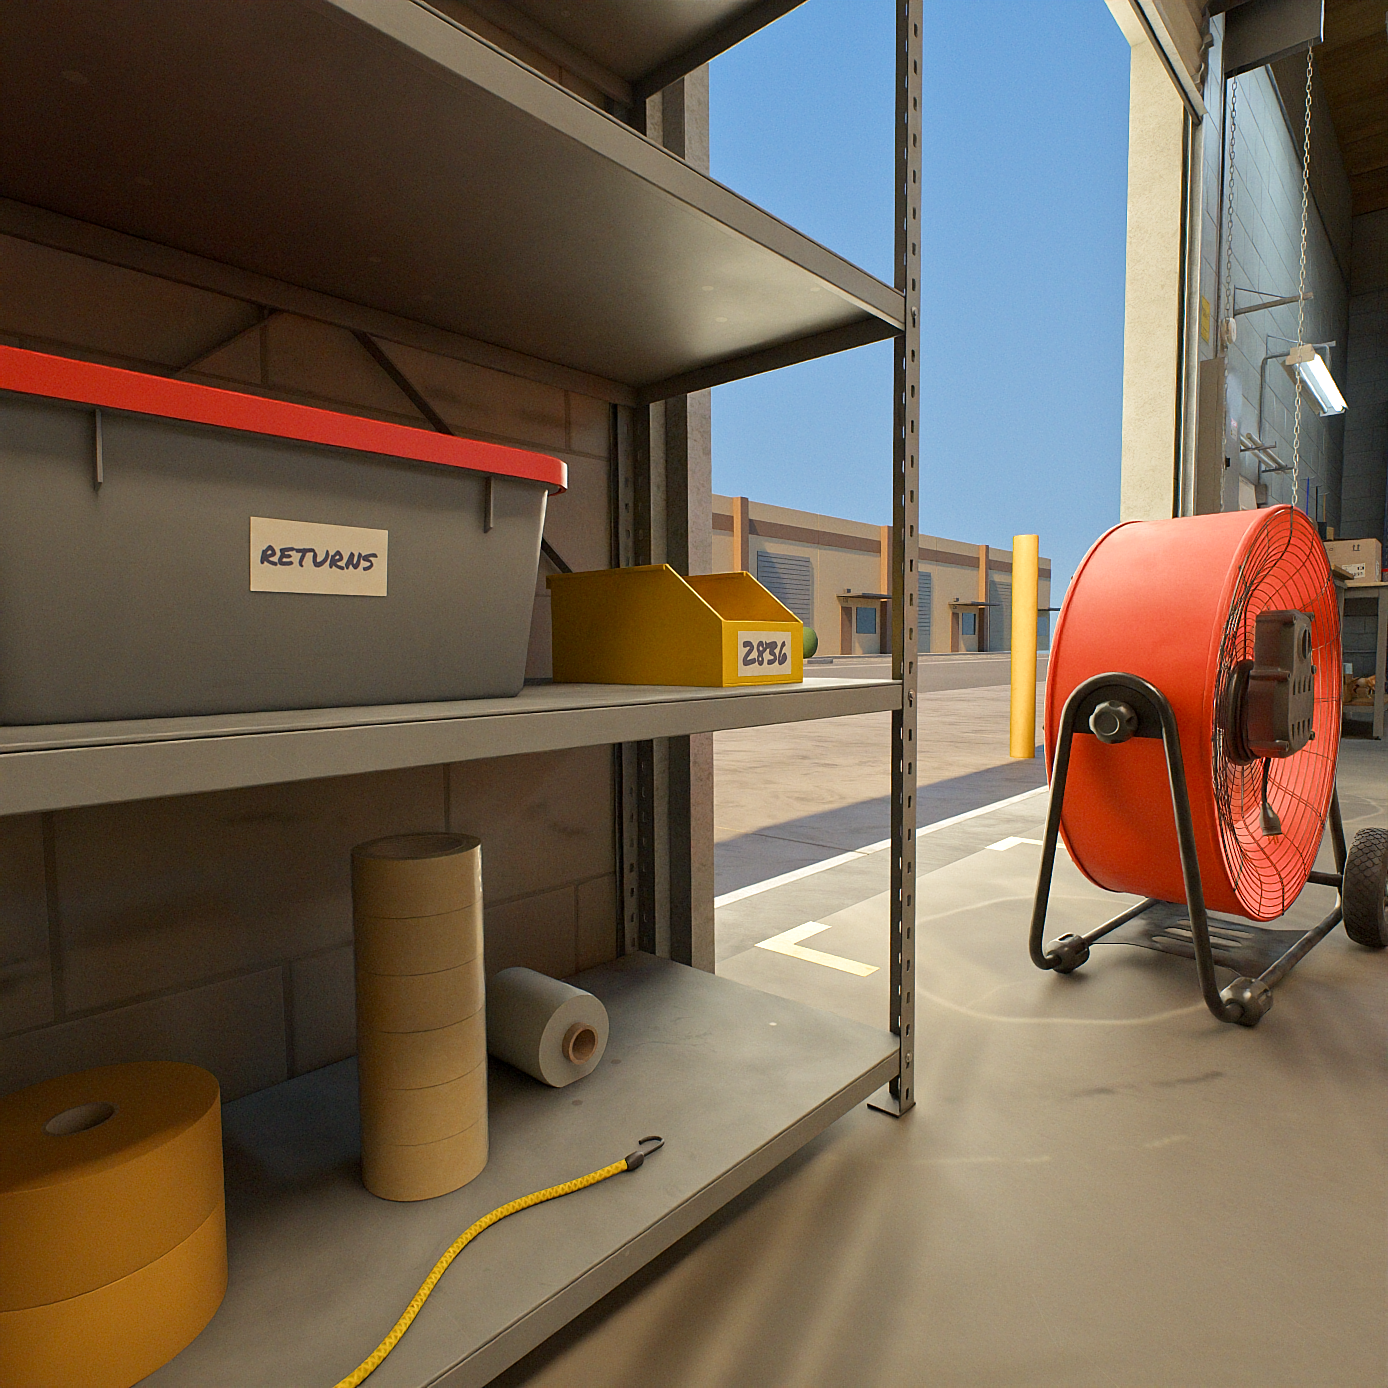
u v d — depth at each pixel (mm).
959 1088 1053
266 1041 925
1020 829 2525
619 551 1258
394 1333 572
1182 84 3213
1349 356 7765
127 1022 828
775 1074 930
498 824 1137
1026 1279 736
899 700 961
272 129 626
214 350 842
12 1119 585
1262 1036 1186
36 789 384
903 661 964
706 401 1292
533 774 1176
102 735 409
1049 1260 758
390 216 753
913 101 951
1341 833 1589
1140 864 1303
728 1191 764
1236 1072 1087
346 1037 991
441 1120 723
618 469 1251
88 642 477
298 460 546
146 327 818
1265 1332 677
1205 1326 684
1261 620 1318
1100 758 1258
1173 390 3533
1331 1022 1228
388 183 700
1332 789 1541
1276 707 1294
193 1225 577
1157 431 3581
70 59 550
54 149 649
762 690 779
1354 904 1475
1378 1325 683
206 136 634
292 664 561
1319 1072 1086
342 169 679
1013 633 4103
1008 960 1479
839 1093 898
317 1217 701
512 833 1154
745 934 1623
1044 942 1567
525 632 699
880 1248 775
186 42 536
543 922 1198
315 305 906
